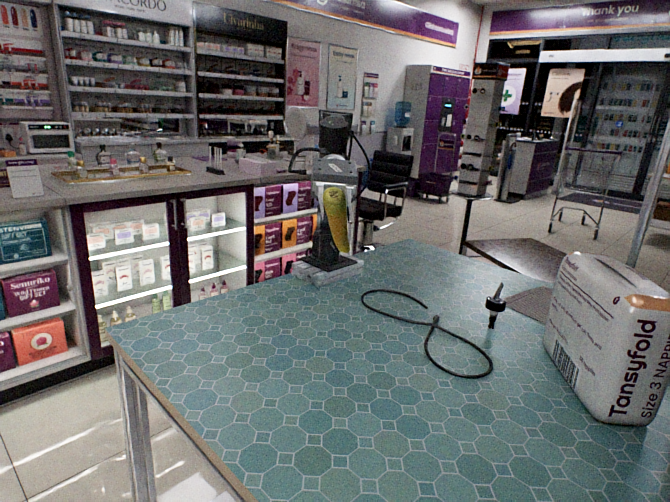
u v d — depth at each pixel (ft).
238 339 3.141
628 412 2.420
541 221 18.766
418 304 3.865
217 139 15.449
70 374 6.915
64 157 12.169
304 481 2.016
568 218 19.601
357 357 3.013
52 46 12.413
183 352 2.945
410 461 2.166
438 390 2.718
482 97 10.956
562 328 2.892
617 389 2.389
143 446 3.496
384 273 4.514
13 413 6.163
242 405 2.481
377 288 4.142
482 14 28.628
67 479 5.193
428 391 2.703
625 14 23.476
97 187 6.583
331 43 19.987
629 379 2.361
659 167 3.579
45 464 5.377
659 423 2.547
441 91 24.648
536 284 4.476
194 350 2.976
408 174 13.081
